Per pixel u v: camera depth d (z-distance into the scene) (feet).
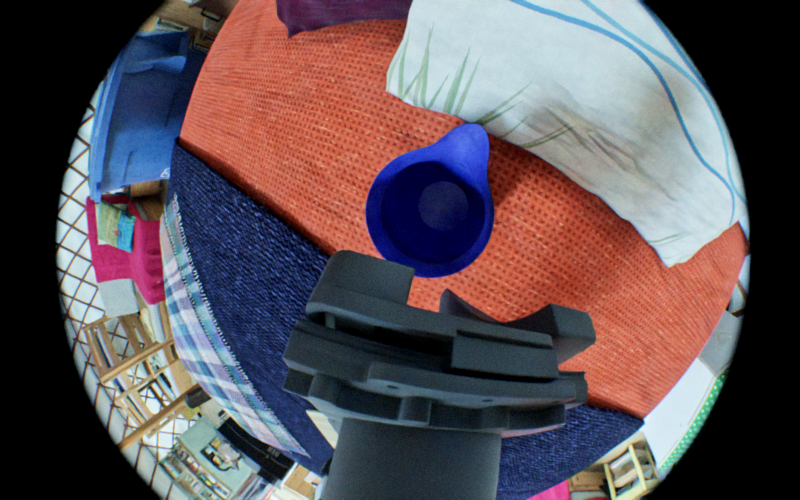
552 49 0.303
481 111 0.537
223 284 1.381
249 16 0.898
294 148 1.040
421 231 0.929
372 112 0.907
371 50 0.832
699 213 0.346
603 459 3.135
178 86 1.380
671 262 0.608
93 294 4.061
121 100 0.775
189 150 1.284
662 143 0.304
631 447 2.711
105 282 3.507
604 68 0.272
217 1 1.074
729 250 0.475
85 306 3.532
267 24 0.890
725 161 0.171
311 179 1.047
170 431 6.450
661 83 0.207
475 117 0.573
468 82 0.463
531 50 0.328
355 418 0.196
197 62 1.542
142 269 3.862
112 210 2.833
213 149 1.212
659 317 0.764
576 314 0.194
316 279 1.119
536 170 0.805
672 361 0.733
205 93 1.127
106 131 0.759
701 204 0.322
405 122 0.887
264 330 1.356
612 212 0.753
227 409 2.011
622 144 0.387
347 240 1.069
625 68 0.244
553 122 0.448
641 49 0.183
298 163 1.050
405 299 0.169
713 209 0.293
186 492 3.819
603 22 0.192
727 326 1.181
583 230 0.804
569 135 0.464
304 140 1.015
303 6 0.630
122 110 0.847
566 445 1.021
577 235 0.816
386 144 0.927
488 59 0.389
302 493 4.838
